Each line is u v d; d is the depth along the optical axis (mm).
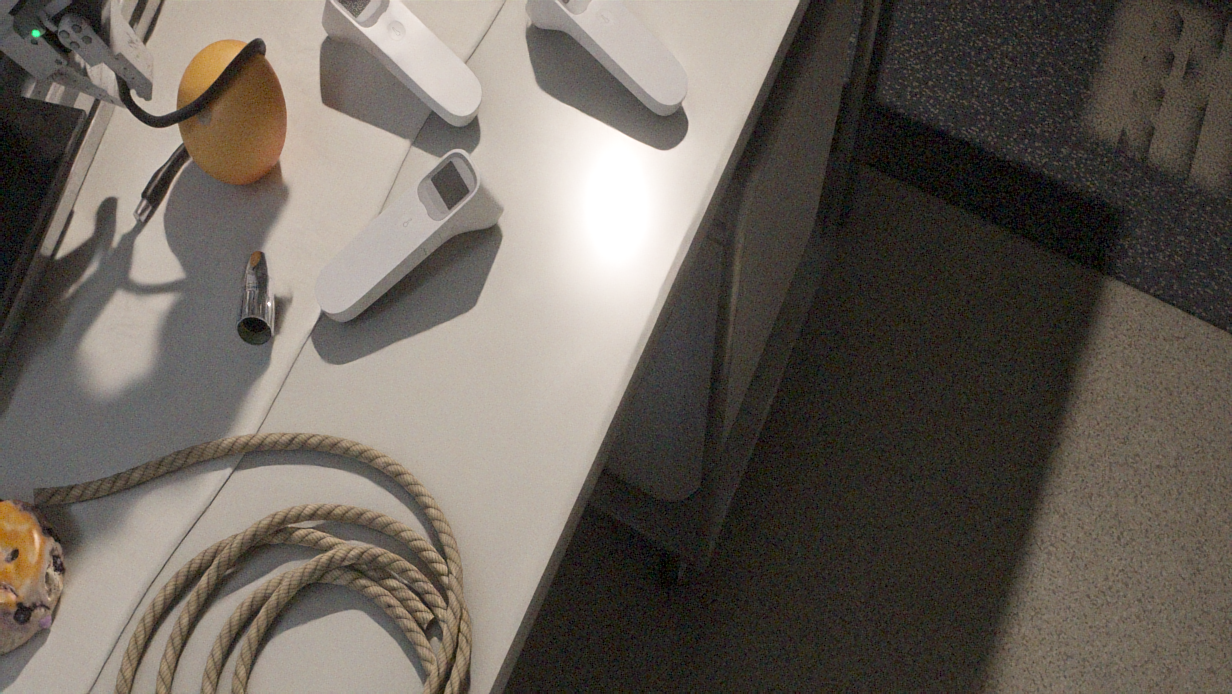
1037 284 1996
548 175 918
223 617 786
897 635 1769
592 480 837
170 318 871
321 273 859
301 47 965
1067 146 2094
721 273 1232
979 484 1860
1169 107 2126
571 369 855
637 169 920
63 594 791
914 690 1737
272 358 857
